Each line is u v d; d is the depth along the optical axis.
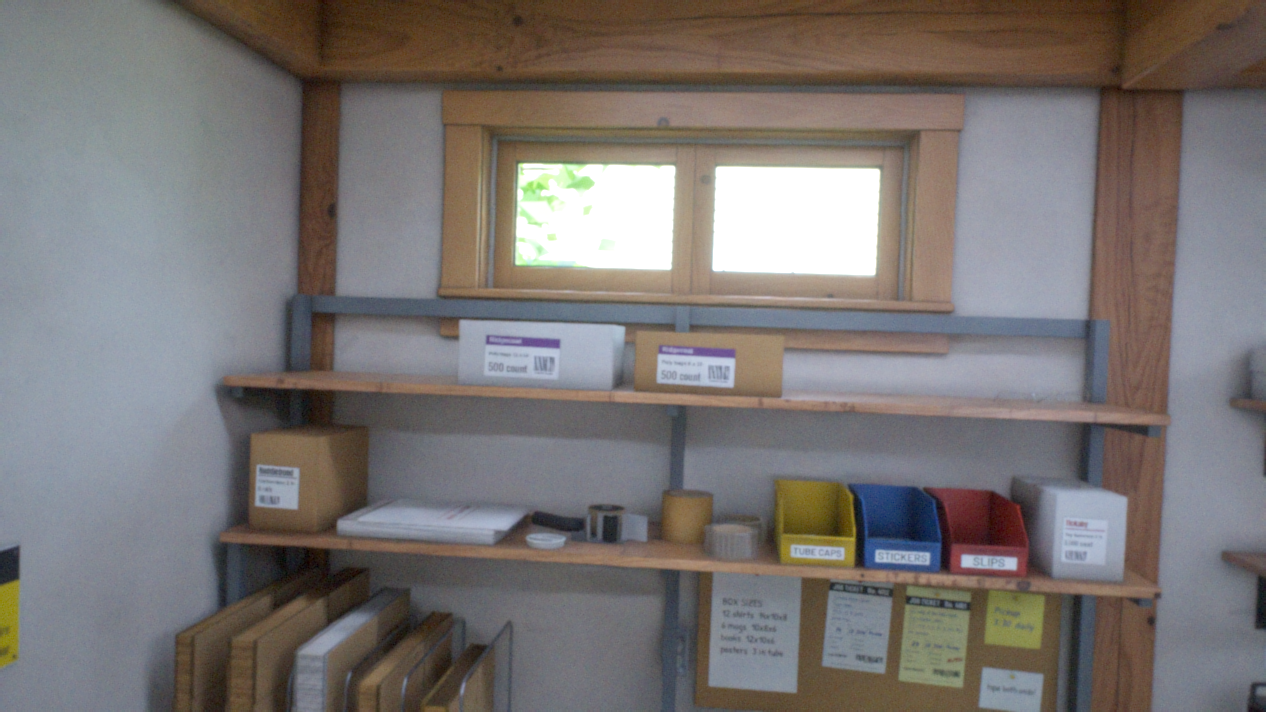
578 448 2.175
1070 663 2.070
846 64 1.981
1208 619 2.037
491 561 2.204
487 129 2.184
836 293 2.181
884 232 2.165
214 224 1.855
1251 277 2.010
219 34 1.847
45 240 1.398
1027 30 1.941
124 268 1.583
